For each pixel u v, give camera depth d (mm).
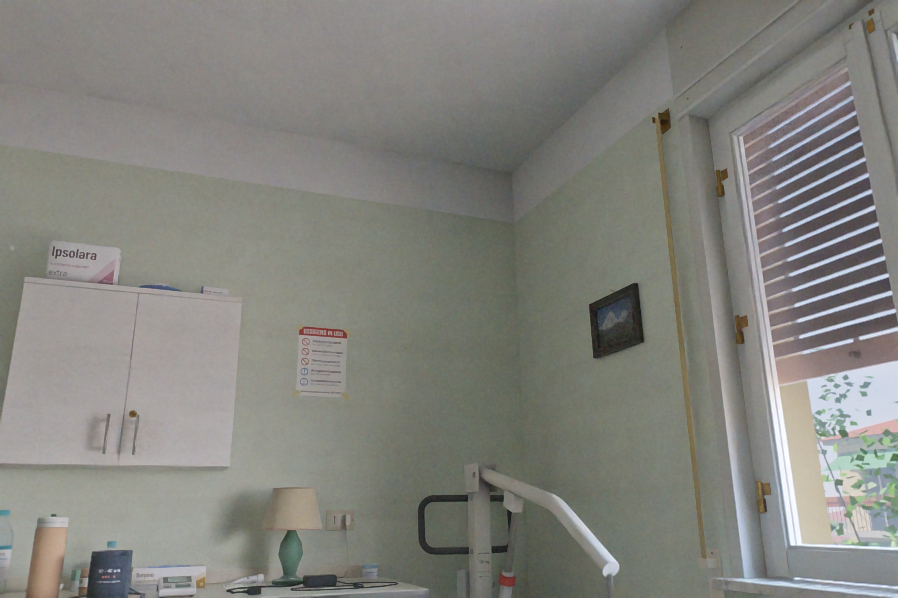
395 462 3067
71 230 2831
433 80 2919
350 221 3296
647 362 2524
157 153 3045
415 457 3107
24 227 2770
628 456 2572
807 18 1997
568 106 3117
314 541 2856
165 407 2559
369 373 3132
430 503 3076
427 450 3136
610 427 2691
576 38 2671
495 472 2730
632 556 2495
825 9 1948
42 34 2616
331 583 2524
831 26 2017
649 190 2612
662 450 2403
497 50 2735
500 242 3573
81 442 2430
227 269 3022
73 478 2603
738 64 2232
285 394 2971
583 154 3069
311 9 2502
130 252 2893
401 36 2649
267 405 2931
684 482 2289
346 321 3157
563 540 2915
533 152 3510
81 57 2749
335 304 3160
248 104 3075
